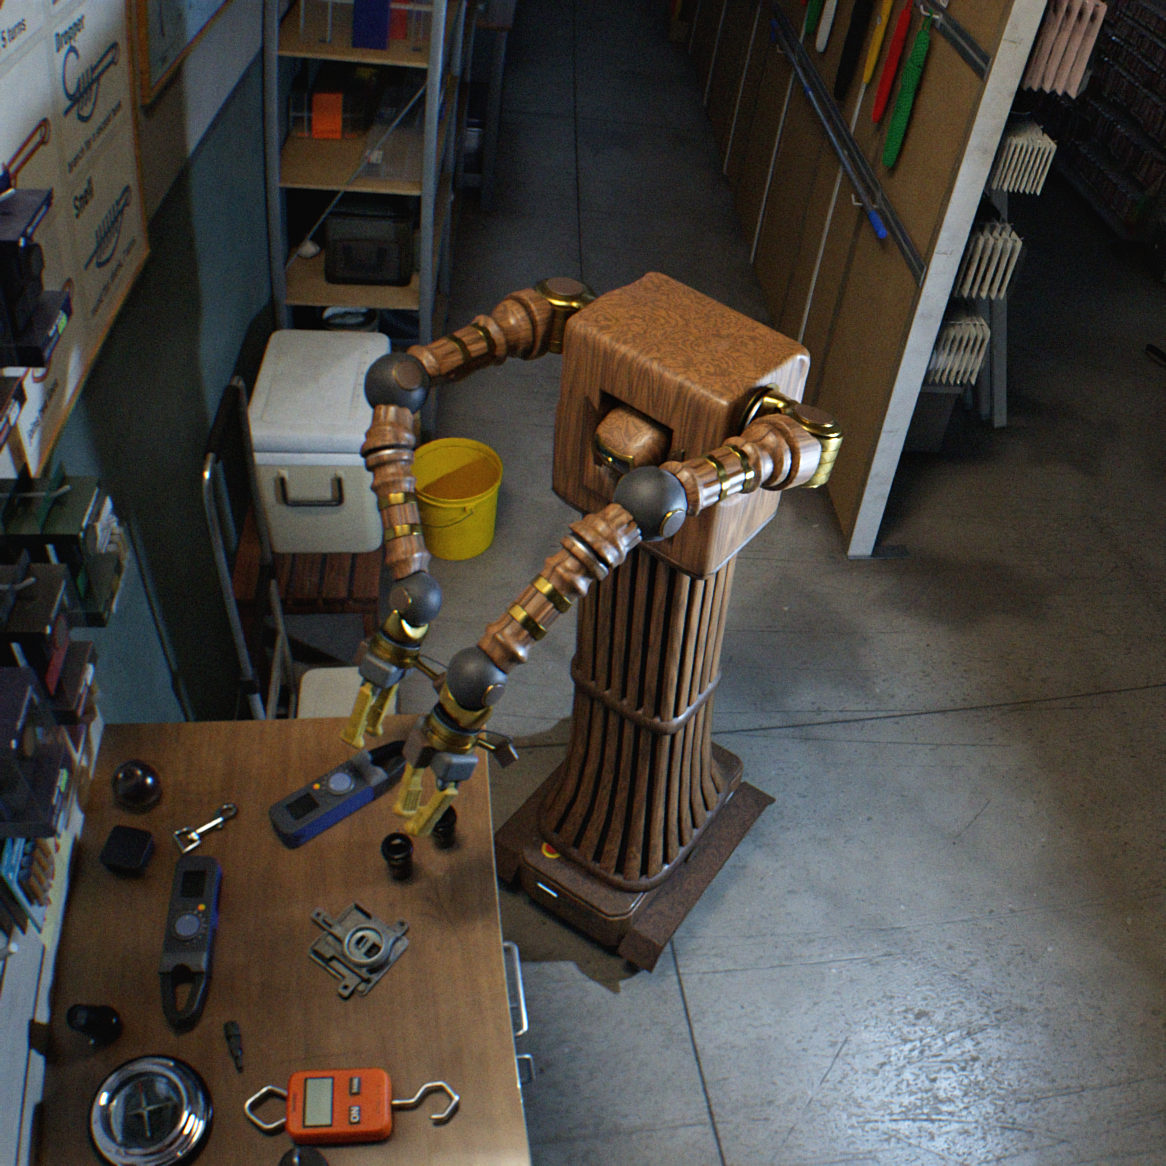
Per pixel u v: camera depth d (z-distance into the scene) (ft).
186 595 5.451
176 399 5.261
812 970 7.350
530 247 13.367
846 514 11.171
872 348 10.531
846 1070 6.826
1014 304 17.121
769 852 8.009
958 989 7.676
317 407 6.602
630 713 6.067
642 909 6.733
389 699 4.211
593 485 5.166
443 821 4.105
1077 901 8.735
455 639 8.294
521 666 8.387
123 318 4.296
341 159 7.834
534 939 6.638
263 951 3.446
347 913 3.727
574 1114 5.823
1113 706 10.789
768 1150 6.160
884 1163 6.381
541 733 7.975
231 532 6.615
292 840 3.804
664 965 6.912
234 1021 3.149
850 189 11.278
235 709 6.501
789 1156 6.181
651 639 5.709
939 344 10.137
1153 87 19.854
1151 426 15.604
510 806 7.357
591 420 4.972
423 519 8.604
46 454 3.344
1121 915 8.775
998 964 7.979
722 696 9.040
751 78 15.817
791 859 8.038
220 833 3.711
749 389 4.867
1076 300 18.082
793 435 4.769
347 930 3.660
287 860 3.782
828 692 9.554
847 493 11.145
